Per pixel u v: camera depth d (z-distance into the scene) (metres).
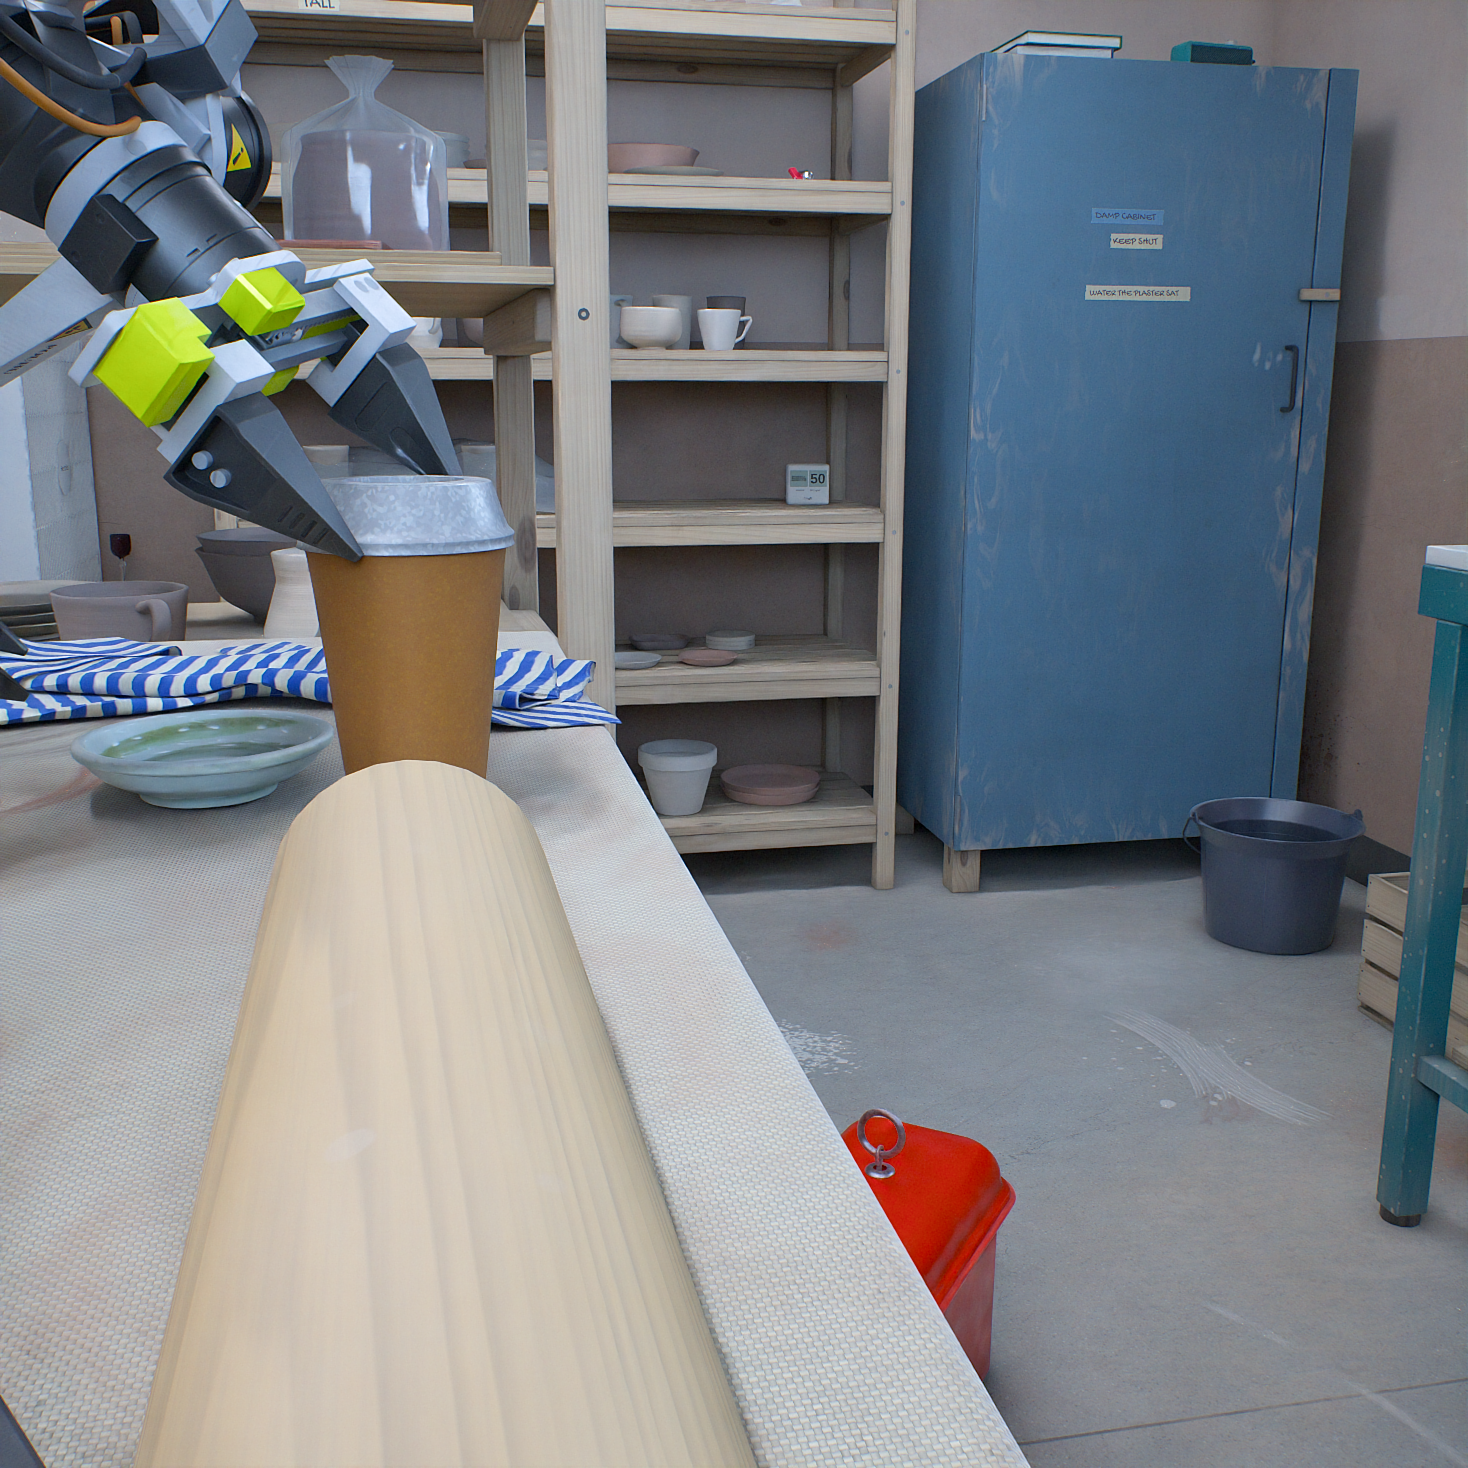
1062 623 3.019
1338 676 3.268
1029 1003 2.574
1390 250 3.036
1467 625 1.712
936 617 3.129
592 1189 0.183
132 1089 0.344
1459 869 1.790
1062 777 3.091
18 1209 0.293
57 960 0.421
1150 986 2.649
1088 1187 1.979
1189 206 2.890
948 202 2.960
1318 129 2.910
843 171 3.239
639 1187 0.196
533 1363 0.142
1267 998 2.598
